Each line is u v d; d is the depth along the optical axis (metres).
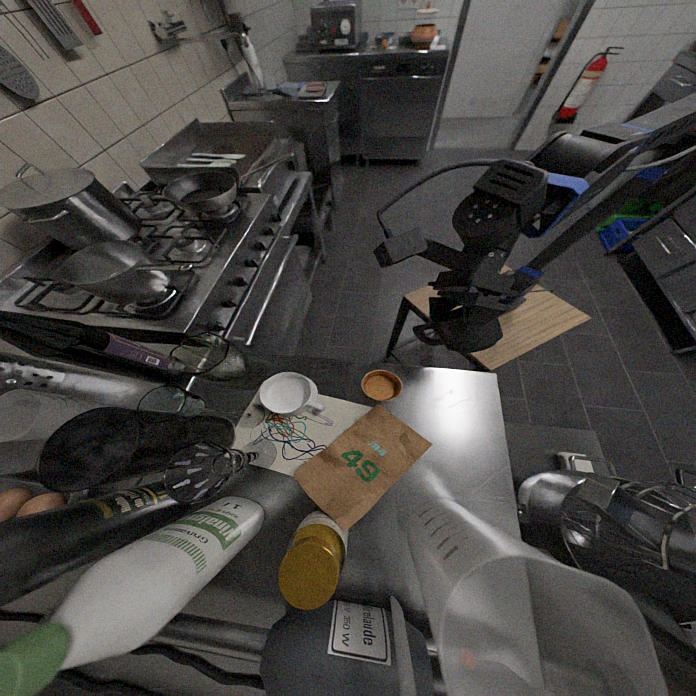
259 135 1.096
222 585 0.318
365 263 1.879
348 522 0.311
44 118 0.698
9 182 0.651
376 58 1.843
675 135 0.284
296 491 0.369
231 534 0.270
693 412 1.204
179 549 0.217
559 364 1.369
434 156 2.743
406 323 1.566
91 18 0.741
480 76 2.895
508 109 3.151
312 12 1.738
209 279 0.653
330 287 1.764
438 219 2.127
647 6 1.779
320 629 0.250
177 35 0.995
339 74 1.973
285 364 0.484
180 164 0.965
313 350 1.494
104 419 0.277
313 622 0.257
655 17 1.819
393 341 1.166
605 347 1.410
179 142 0.994
